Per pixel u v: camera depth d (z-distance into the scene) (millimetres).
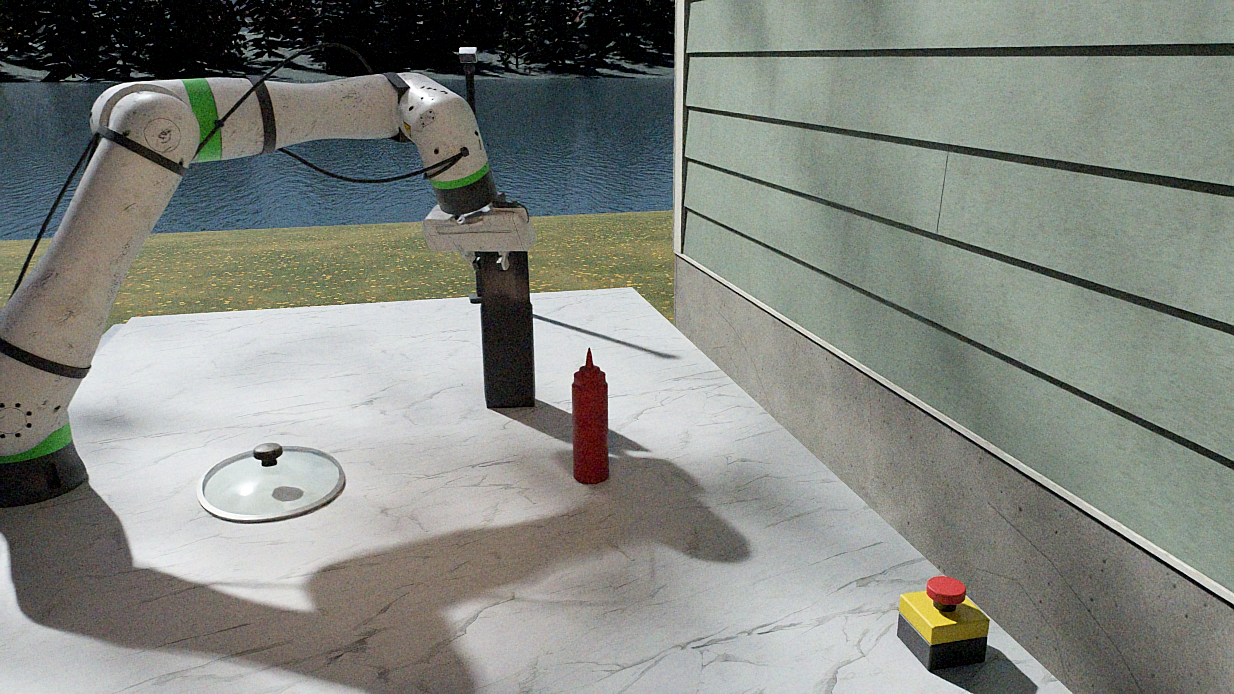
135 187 1224
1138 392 1220
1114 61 1222
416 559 1234
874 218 1846
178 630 1084
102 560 1236
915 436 1751
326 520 1340
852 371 1970
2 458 1371
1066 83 1307
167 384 1903
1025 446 1448
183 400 1814
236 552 1254
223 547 1267
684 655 1034
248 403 1796
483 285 1705
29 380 1204
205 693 976
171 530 1314
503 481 1460
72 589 1169
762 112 2315
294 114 1485
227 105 1422
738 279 2562
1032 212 1394
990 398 1527
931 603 1031
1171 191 1151
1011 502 1491
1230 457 1091
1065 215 1328
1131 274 1215
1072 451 1350
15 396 1201
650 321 2339
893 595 1147
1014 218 1433
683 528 1312
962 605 1027
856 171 1893
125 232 1236
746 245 2501
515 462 1528
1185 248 1134
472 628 1085
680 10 2831
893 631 1075
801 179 2135
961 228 1562
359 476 1480
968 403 1584
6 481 1379
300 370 1984
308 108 1498
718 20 2564
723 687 981
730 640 1060
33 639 1068
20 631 1083
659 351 2100
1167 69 1142
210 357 2074
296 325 2319
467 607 1126
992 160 1480
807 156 2103
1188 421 1146
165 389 1874
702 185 2794
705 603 1132
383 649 1047
